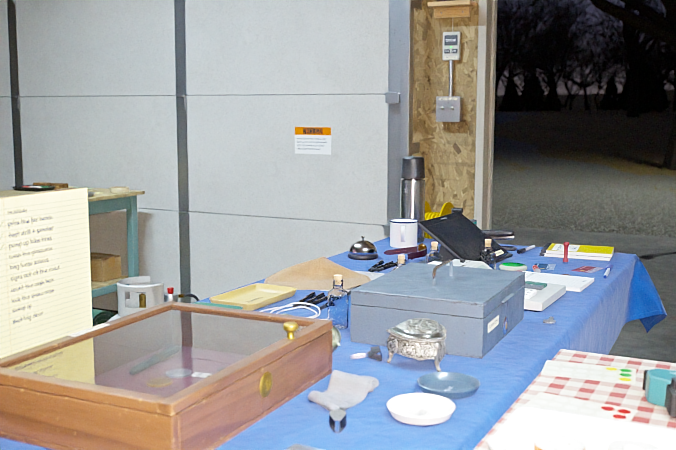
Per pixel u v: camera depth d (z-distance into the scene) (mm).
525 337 1531
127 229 4468
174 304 1414
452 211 3714
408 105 3759
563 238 7601
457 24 3771
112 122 4638
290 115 4125
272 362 1143
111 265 4416
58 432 1012
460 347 1411
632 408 1167
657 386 1164
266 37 4136
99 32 4607
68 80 4747
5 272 1278
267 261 4286
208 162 4379
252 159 4255
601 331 1882
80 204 1418
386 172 3930
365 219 4008
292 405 1177
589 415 1139
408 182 2583
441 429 1090
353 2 3906
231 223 4359
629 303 2349
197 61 4336
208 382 1011
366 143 3959
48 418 1016
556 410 1158
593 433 1032
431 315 1427
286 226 4211
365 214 4005
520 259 2327
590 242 7375
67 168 4829
